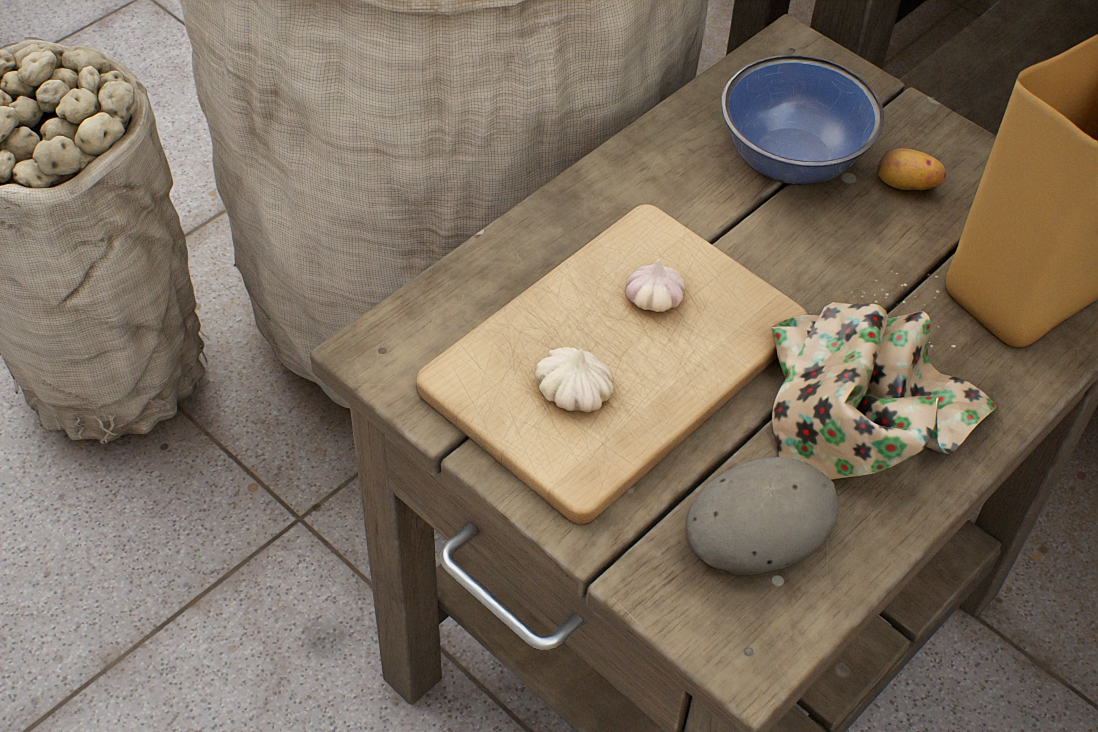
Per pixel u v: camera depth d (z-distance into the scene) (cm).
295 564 150.6
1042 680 145.1
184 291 150.4
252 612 147.1
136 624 145.9
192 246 177.1
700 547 91.9
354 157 125.7
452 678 143.3
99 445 158.9
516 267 109.3
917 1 191.9
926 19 207.7
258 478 156.9
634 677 98.8
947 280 107.9
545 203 113.4
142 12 203.5
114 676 142.4
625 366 101.8
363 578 149.9
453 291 107.7
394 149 124.2
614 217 112.8
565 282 106.4
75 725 139.2
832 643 91.0
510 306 104.8
